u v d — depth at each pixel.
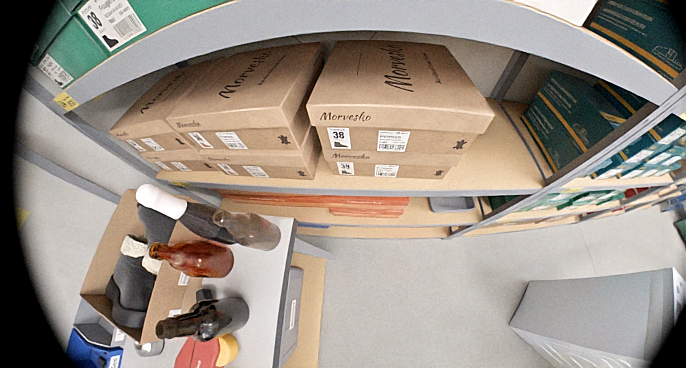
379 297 0.989
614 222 1.065
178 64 0.521
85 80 0.127
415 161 0.378
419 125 0.277
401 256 1.132
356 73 0.310
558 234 1.103
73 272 0.191
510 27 0.118
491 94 0.668
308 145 0.395
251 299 0.297
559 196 0.607
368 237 1.121
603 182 0.418
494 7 0.107
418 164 0.387
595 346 0.298
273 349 0.246
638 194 0.594
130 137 0.312
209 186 0.483
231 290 0.303
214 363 0.190
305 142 0.377
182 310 0.235
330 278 1.060
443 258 1.107
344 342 0.837
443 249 1.142
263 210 0.821
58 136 0.183
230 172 0.454
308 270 0.922
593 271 0.872
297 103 0.318
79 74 0.145
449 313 0.904
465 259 1.090
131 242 0.261
